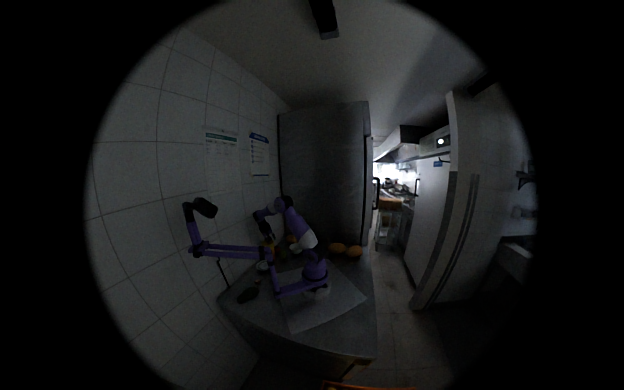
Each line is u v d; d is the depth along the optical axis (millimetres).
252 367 560
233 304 438
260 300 481
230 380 351
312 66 533
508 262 359
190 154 359
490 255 560
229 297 472
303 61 488
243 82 504
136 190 194
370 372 512
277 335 334
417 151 2202
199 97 321
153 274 228
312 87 759
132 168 174
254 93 607
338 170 851
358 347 274
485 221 556
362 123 713
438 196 948
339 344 294
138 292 164
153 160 233
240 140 596
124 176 154
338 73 591
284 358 459
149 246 231
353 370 302
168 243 297
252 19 186
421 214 1290
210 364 301
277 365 619
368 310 410
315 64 515
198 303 369
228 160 543
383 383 400
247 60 416
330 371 363
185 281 338
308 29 273
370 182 805
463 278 712
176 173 319
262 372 544
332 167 858
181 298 304
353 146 775
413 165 2801
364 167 809
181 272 330
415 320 844
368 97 845
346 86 730
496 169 430
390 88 662
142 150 192
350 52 403
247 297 474
